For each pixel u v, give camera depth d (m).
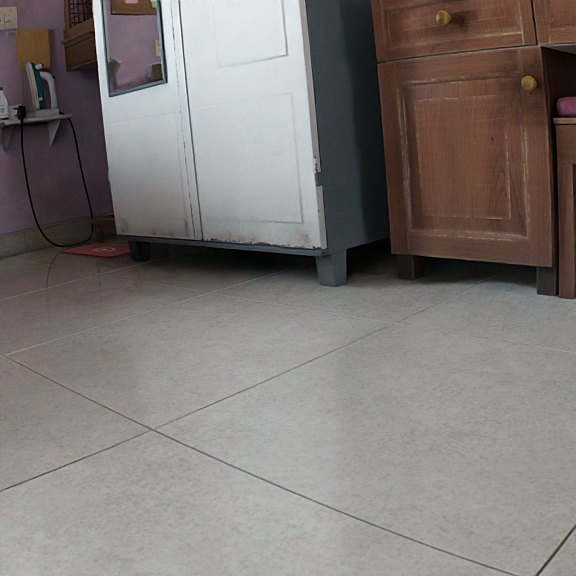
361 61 1.688
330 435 0.890
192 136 1.906
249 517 0.707
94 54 2.615
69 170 3.039
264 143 1.696
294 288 1.741
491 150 1.427
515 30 1.307
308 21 1.536
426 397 0.978
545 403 0.901
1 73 2.721
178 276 2.039
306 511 0.709
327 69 1.599
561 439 0.790
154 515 0.724
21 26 2.750
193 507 0.736
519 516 0.642
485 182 1.458
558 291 1.430
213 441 0.904
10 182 2.831
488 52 1.366
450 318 1.352
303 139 1.603
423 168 1.569
